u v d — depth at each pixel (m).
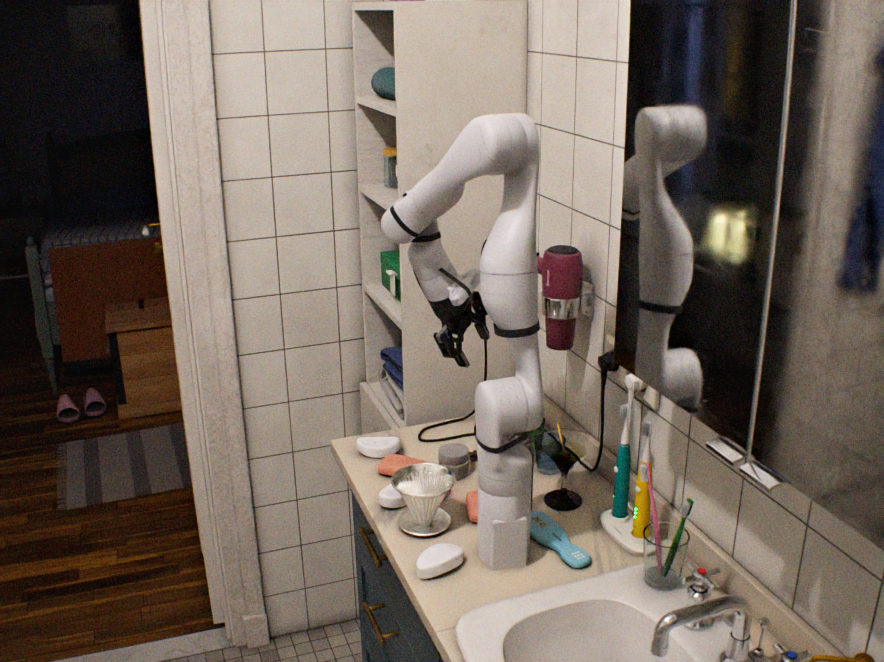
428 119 1.884
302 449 2.456
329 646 2.582
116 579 2.877
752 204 1.057
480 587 1.466
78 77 5.682
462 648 1.304
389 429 2.179
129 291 4.255
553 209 1.900
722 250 1.125
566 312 1.746
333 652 2.558
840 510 0.975
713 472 1.465
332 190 2.257
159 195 2.211
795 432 1.034
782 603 1.319
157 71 2.114
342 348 2.404
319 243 2.288
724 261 1.125
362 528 1.777
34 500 3.342
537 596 1.416
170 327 3.981
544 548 1.571
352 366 2.432
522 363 1.435
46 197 5.846
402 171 1.900
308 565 2.582
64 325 4.185
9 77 5.521
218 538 2.451
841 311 0.939
